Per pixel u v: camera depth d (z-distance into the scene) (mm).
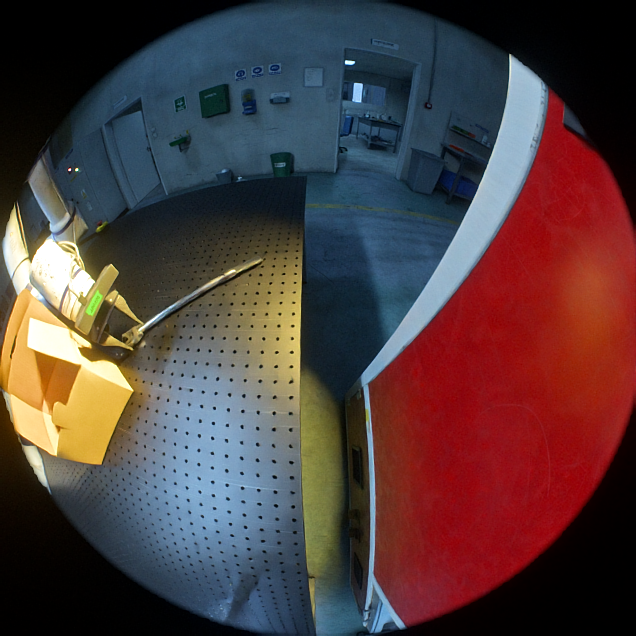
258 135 1932
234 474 223
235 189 685
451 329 182
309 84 1305
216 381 300
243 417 273
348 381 1003
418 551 117
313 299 1265
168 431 243
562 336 56
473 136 1501
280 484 221
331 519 617
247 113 1600
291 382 319
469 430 134
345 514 633
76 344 166
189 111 1306
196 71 722
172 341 332
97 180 1264
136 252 489
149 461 203
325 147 2179
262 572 115
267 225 525
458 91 985
